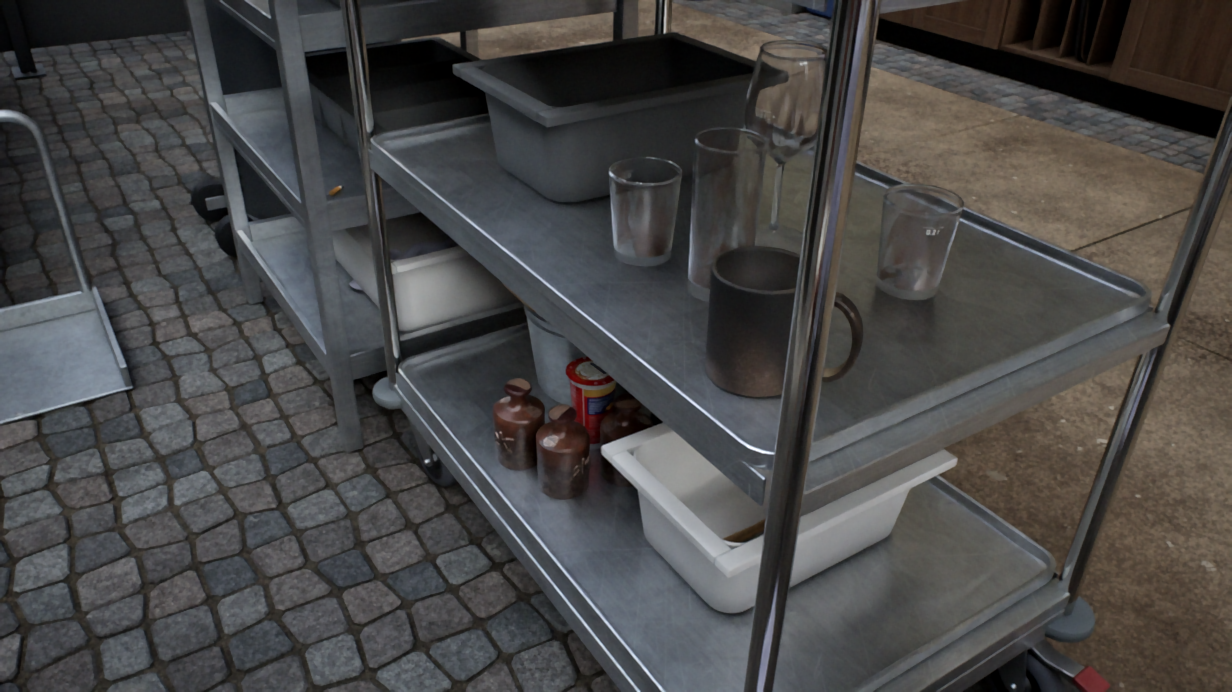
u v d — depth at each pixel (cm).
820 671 96.4
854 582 106.9
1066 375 81.6
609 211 107.2
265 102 182.8
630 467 104.8
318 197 134.8
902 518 116.1
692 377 78.5
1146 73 304.6
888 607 103.8
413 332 157.0
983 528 114.8
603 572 107.7
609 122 104.8
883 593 105.5
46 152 177.9
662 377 76.4
